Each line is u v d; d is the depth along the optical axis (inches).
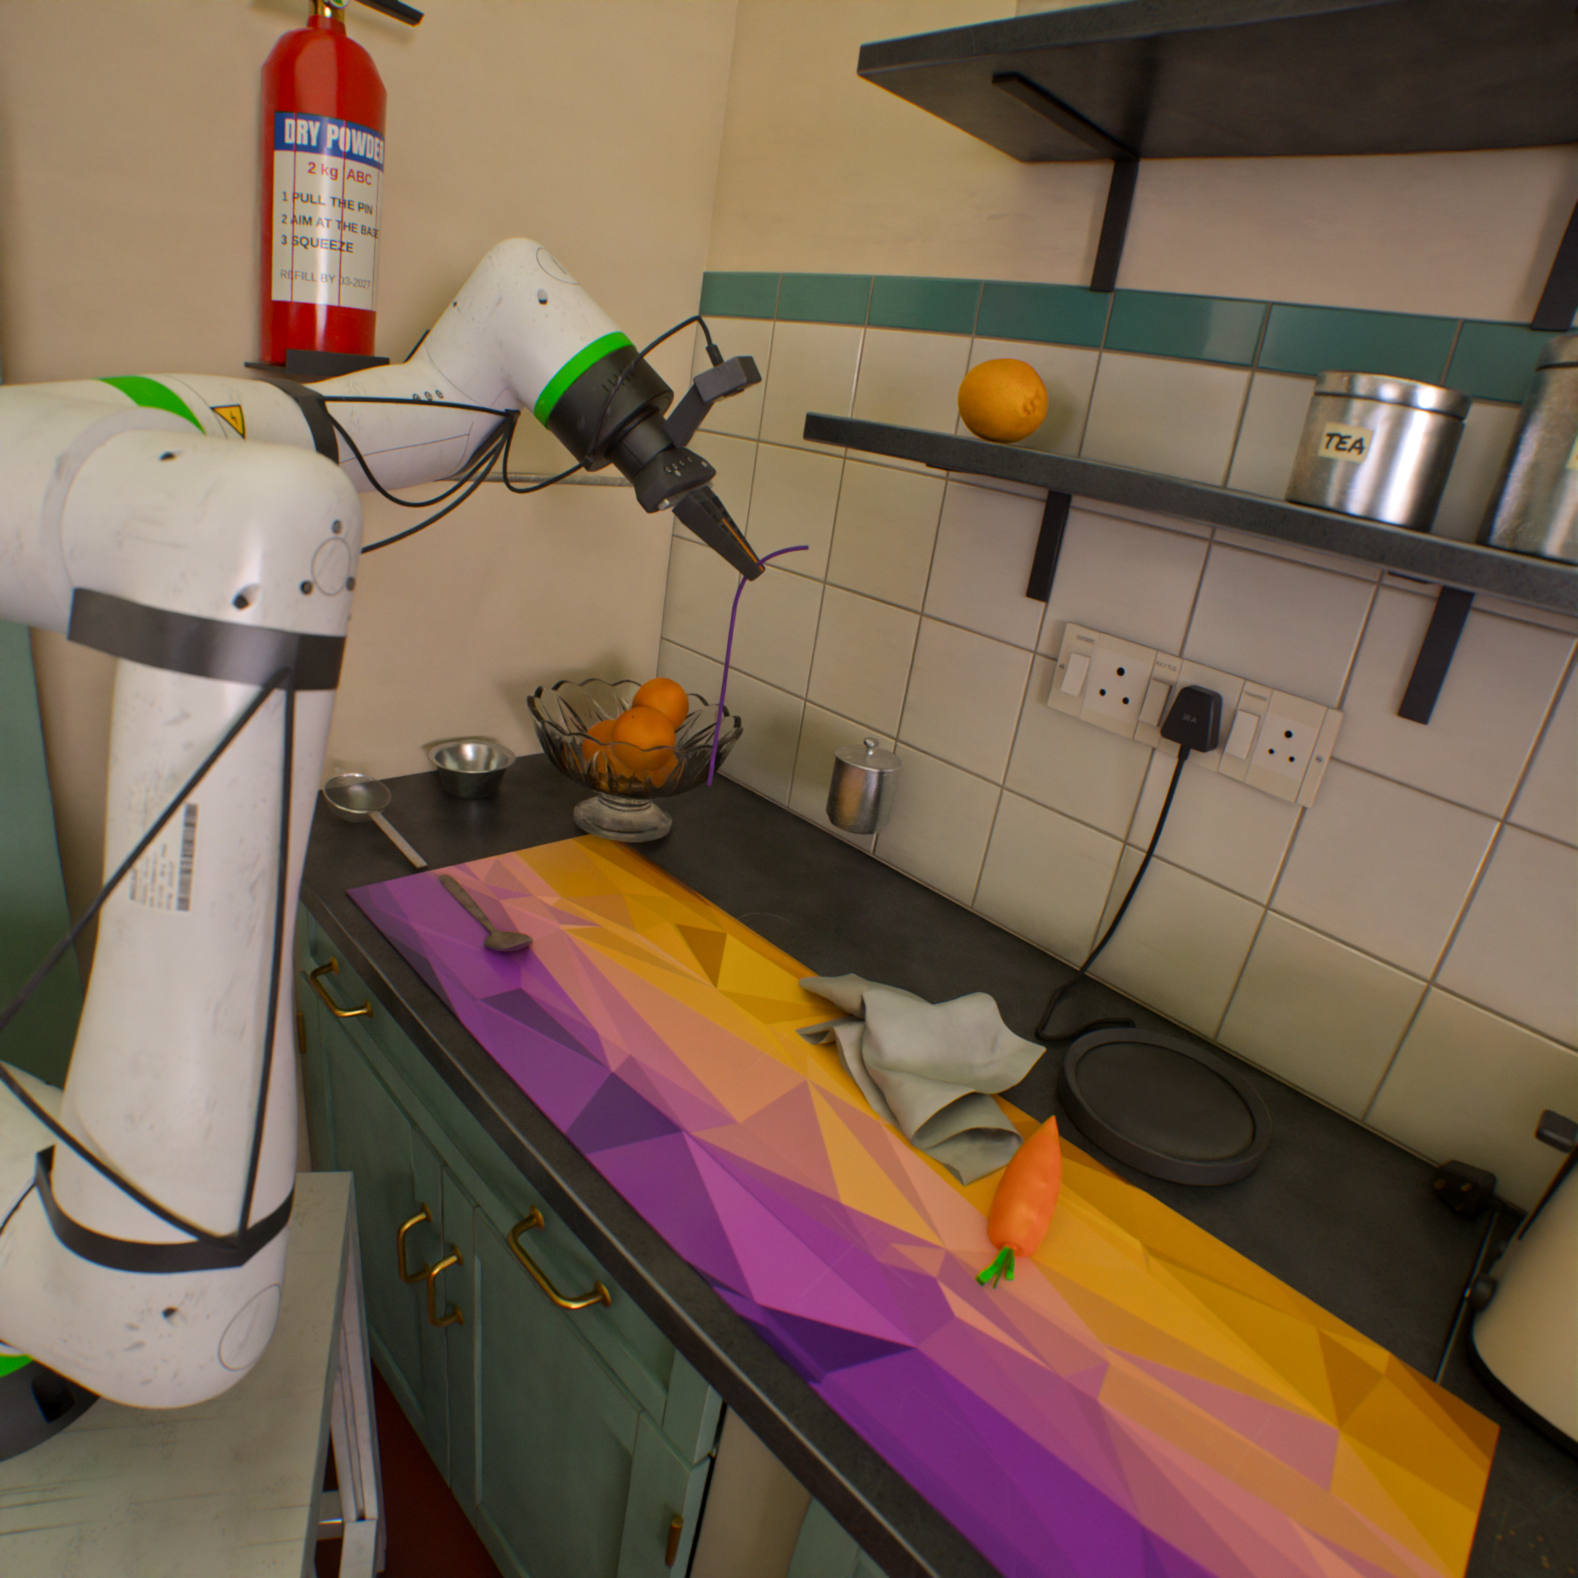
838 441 31.66
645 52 41.85
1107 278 33.24
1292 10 19.54
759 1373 20.68
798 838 47.68
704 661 53.58
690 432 31.30
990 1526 17.76
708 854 44.72
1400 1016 30.12
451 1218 34.70
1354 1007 31.23
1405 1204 27.97
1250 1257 25.42
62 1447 22.41
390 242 38.00
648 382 30.43
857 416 43.08
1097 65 24.31
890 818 45.62
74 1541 20.61
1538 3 17.48
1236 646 32.53
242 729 16.00
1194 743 32.94
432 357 30.93
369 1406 36.06
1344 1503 18.77
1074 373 35.14
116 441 16.81
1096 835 37.84
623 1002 33.06
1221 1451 19.69
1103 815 37.48
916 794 44.25
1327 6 19.06
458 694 48.57
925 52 26.48
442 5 35.53
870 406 42.45
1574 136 22.71
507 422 32.58
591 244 44.03
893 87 28.98
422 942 34.56
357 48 30.72
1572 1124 22.21
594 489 49.47
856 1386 20.51
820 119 41.62
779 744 50.31
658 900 39.91
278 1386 24.97
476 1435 38.10
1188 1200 27.38
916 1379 20.83
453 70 36.81
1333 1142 30.53
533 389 30.37
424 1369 41.44
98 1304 17.26
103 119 30.01
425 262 39.29
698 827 47.27
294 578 16.57
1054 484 26.28
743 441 48.62
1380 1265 25.49
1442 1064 29.29
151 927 16.81
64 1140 16.30
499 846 42.55
